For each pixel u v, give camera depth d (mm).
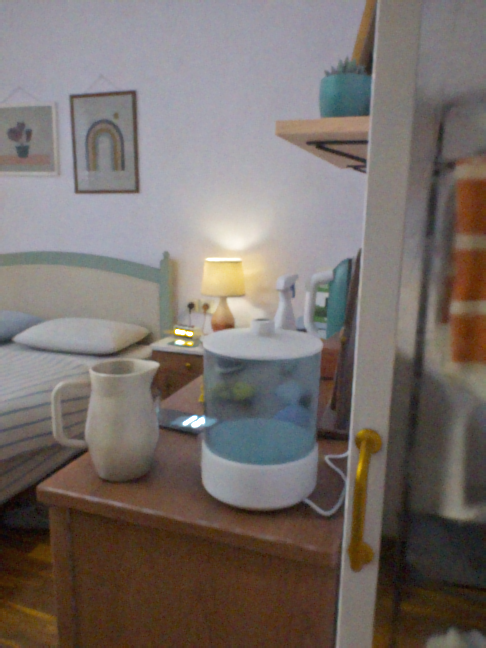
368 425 341
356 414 342
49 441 2030
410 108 298
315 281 1629
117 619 791
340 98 785
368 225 317
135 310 3064
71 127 3042
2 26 3082
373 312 326
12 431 1879
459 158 297
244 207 2818
